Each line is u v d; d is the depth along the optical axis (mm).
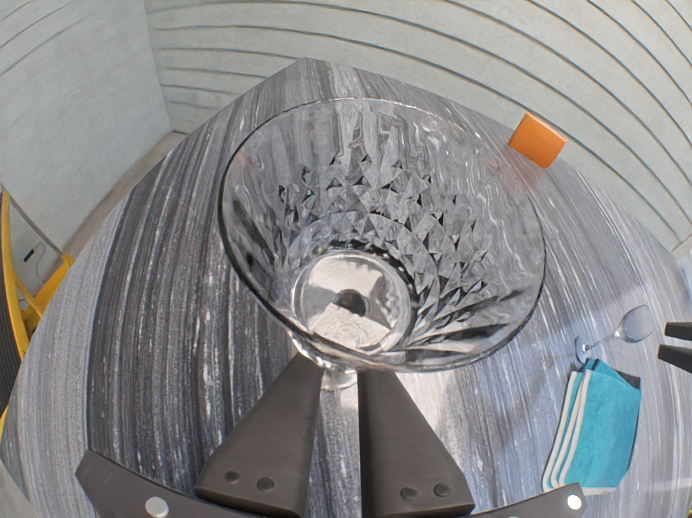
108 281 224
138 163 1272
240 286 250
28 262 683
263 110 409
